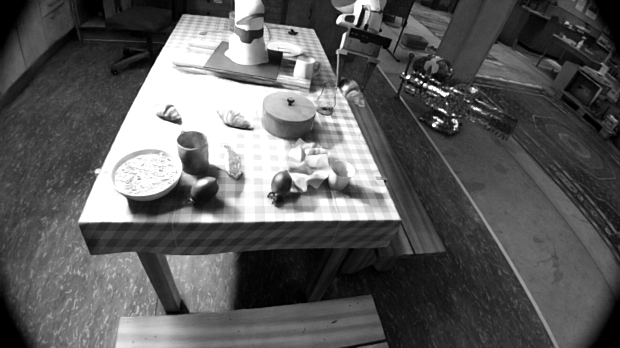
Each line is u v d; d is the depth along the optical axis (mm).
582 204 2360
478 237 1831
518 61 5626
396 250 1088
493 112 2378
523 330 1402
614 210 2423
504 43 6558
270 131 951
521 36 6965
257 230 723
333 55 3447
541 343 1357
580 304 1575
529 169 2581
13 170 1477
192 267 1340
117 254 1300
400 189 1339
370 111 1807
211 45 1278
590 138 3571
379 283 1470
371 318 883
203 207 702
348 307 896
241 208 722
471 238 1813
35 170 1517
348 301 910
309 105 986
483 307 1469
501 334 1370
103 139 1805
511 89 4131
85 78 2257
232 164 811
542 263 1770
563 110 4090
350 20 831
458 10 3111
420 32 5335
